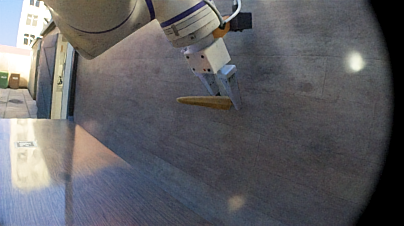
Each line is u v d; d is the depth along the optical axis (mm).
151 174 653
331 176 296
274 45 379
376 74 254
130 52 789
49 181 538
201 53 329
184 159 546
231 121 444
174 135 579
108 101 920
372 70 258
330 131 303
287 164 352
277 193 361
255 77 407
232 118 442
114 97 876
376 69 253
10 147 707
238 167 426
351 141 278
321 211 301
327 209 294
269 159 377
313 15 326
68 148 819
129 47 797
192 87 535
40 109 4078
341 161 287
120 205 492
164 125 615
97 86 1028
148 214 473
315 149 319
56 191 497
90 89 1103
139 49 741
